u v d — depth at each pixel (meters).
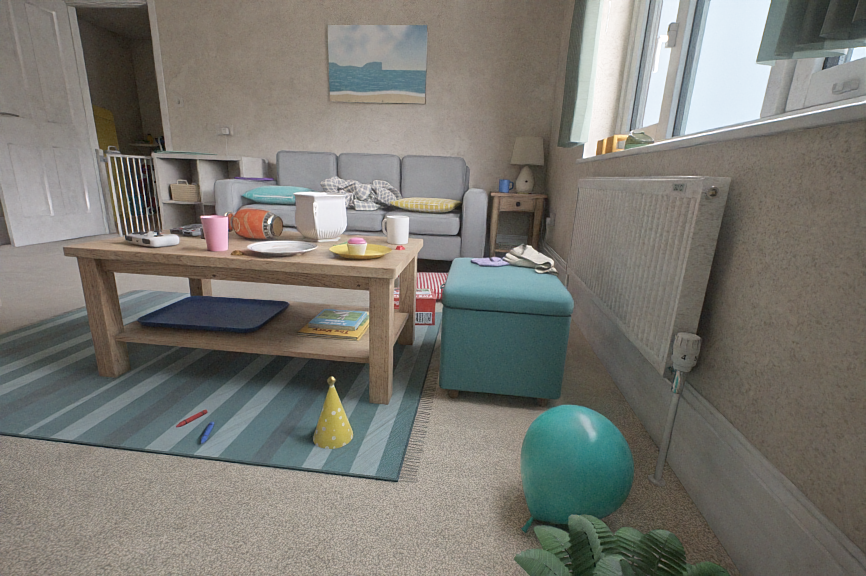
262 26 3.283
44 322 1.722
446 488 0.906
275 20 3.260
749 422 0.763
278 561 0.720
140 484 0.880
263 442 1.023
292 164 3.209
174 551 0.731
